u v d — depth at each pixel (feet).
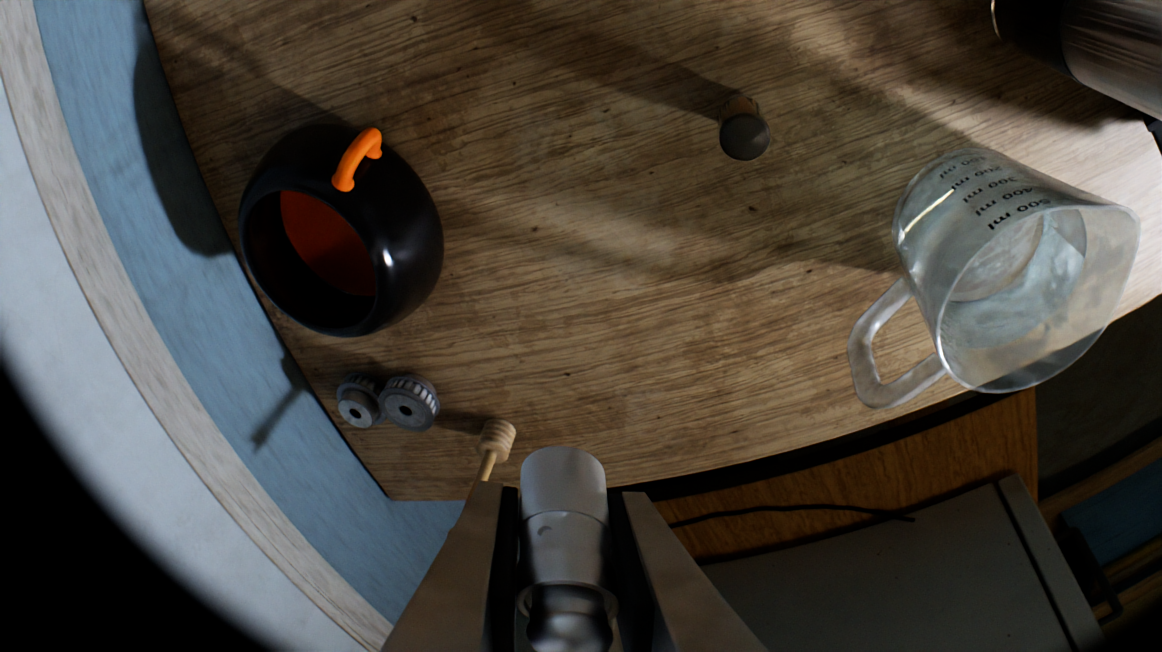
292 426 1.123
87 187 0.838
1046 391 4.339
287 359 1.227
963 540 1.947
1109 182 1.156
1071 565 3.751
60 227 0.735
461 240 1.180
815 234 1.170
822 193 1.161
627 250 1.177
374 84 1.151
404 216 1.039
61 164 0.789
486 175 1.165
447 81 1.148
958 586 1.710
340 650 0.774
